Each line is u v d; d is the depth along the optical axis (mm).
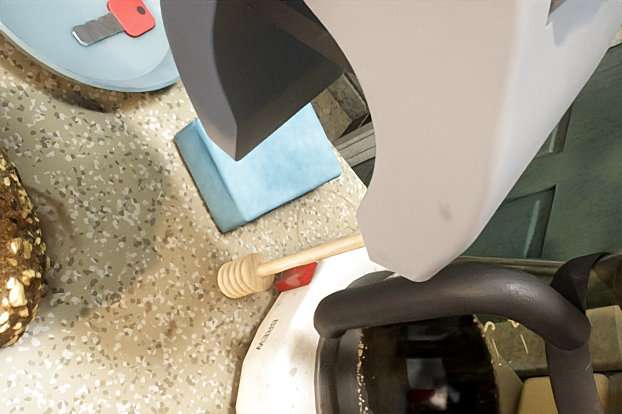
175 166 294
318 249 245
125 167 274
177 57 134
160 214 280
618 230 731
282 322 276
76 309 239
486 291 175
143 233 270
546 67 90
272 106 154
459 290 178
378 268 322
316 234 353
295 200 348
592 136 953
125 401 242
